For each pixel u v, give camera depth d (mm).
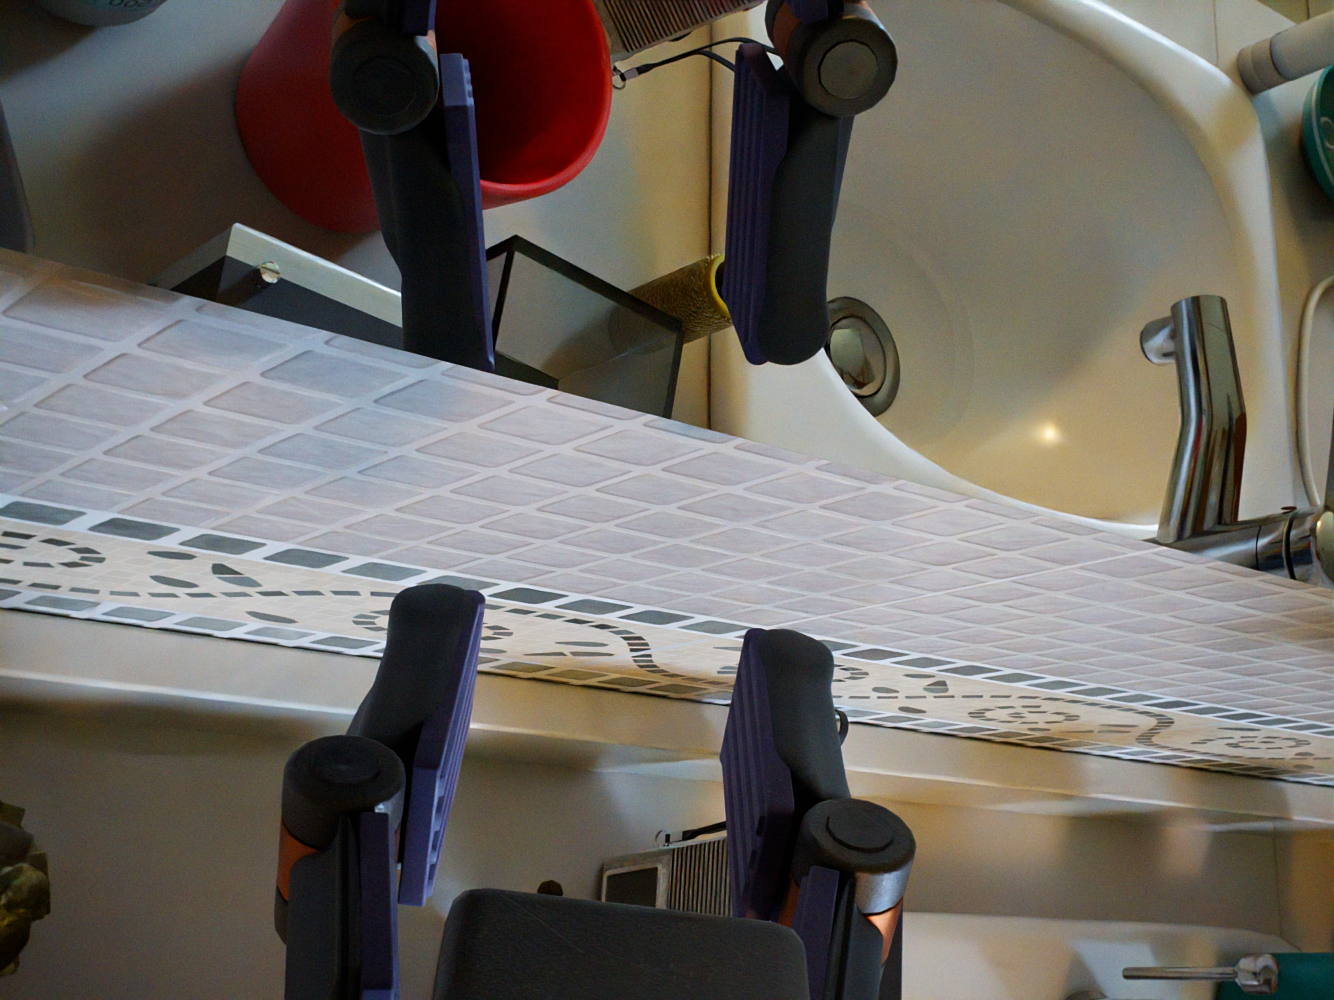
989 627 497
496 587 452
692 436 326
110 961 552
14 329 275
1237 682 584
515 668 569
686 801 710
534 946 155
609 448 333
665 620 492
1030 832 838
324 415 315
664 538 401
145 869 565
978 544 404
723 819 720
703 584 447
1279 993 844
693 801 712
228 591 460
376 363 289
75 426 323
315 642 528
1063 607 470
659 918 160
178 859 572
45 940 541
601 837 680
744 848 248
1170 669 561
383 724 238
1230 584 442
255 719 556
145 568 435
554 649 536
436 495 367
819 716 255
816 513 378
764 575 436
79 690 502
